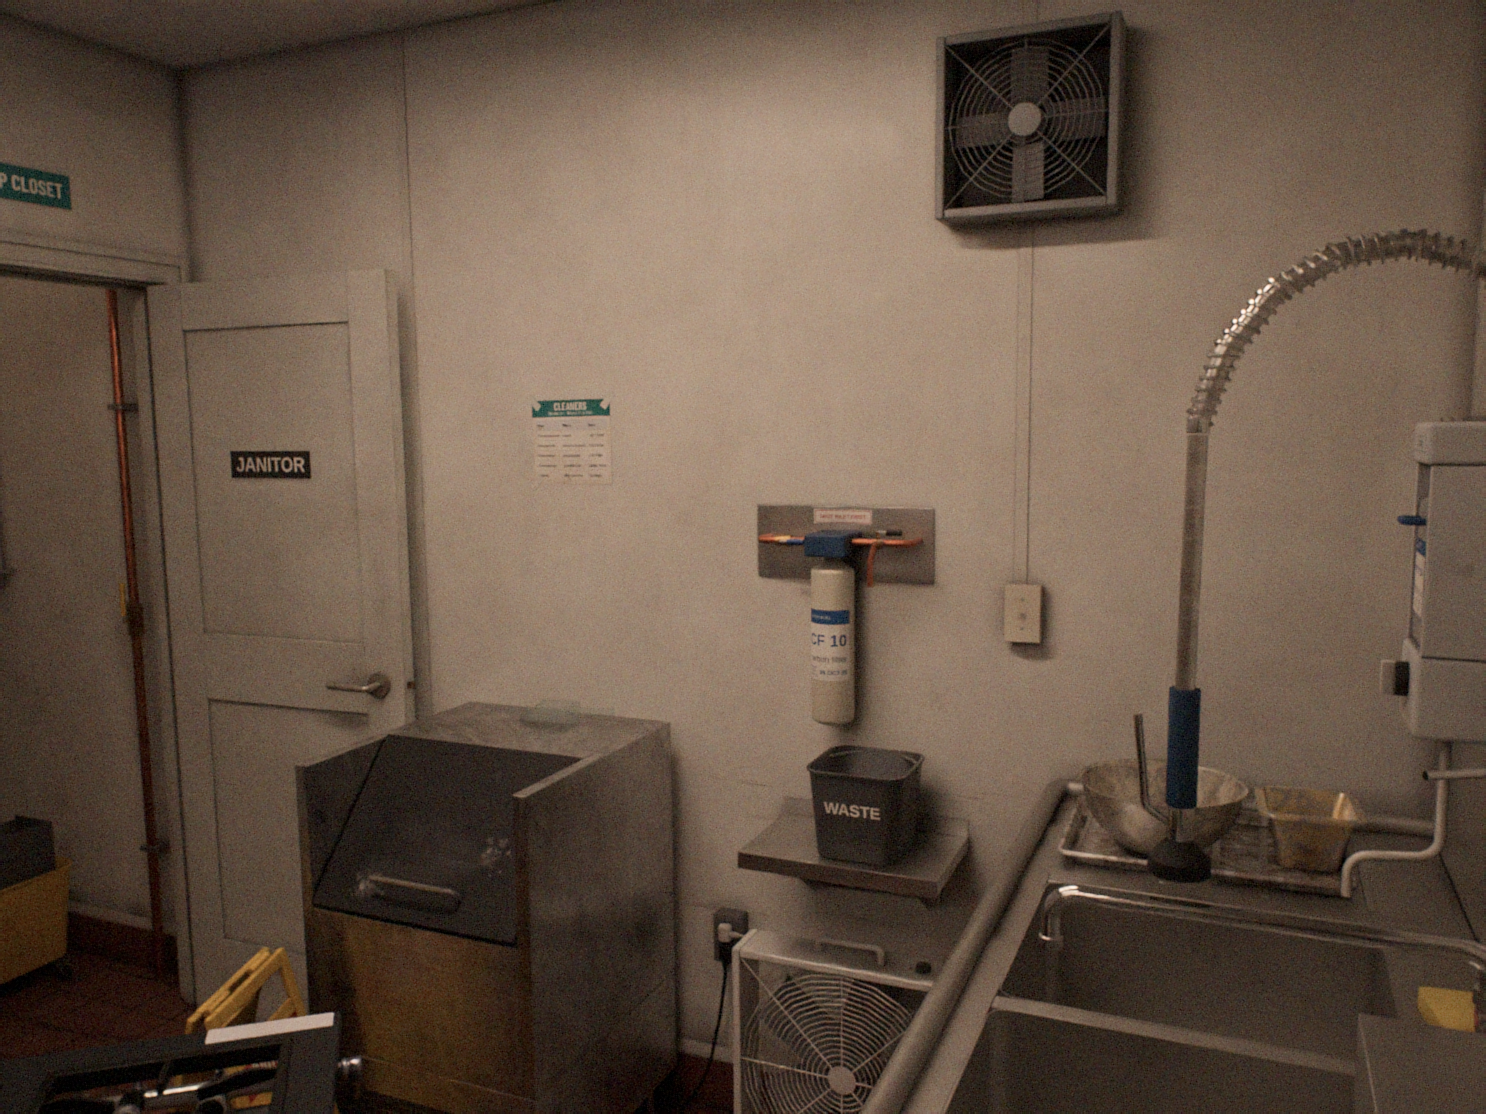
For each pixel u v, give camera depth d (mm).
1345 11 2041
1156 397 2237
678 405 2648
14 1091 1498
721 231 2558
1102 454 2289
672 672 2733
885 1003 2466
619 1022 2515
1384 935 1107
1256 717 2229
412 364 2930
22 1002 3373
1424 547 1522
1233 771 2257
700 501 2653
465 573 2941
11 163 2726
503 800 2380
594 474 2756
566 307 2737
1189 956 1830
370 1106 2396
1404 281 2051
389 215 2911
